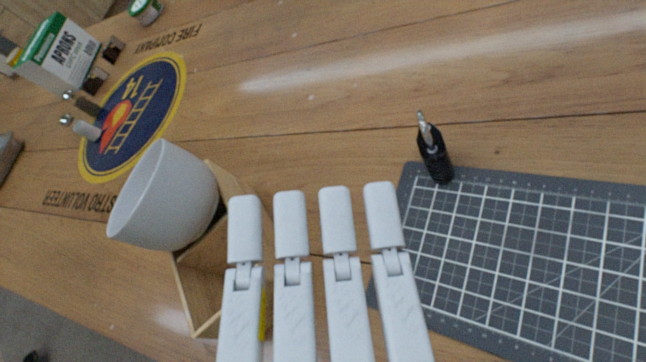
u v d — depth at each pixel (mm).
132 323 529
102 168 780
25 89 1354
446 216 365
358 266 133
